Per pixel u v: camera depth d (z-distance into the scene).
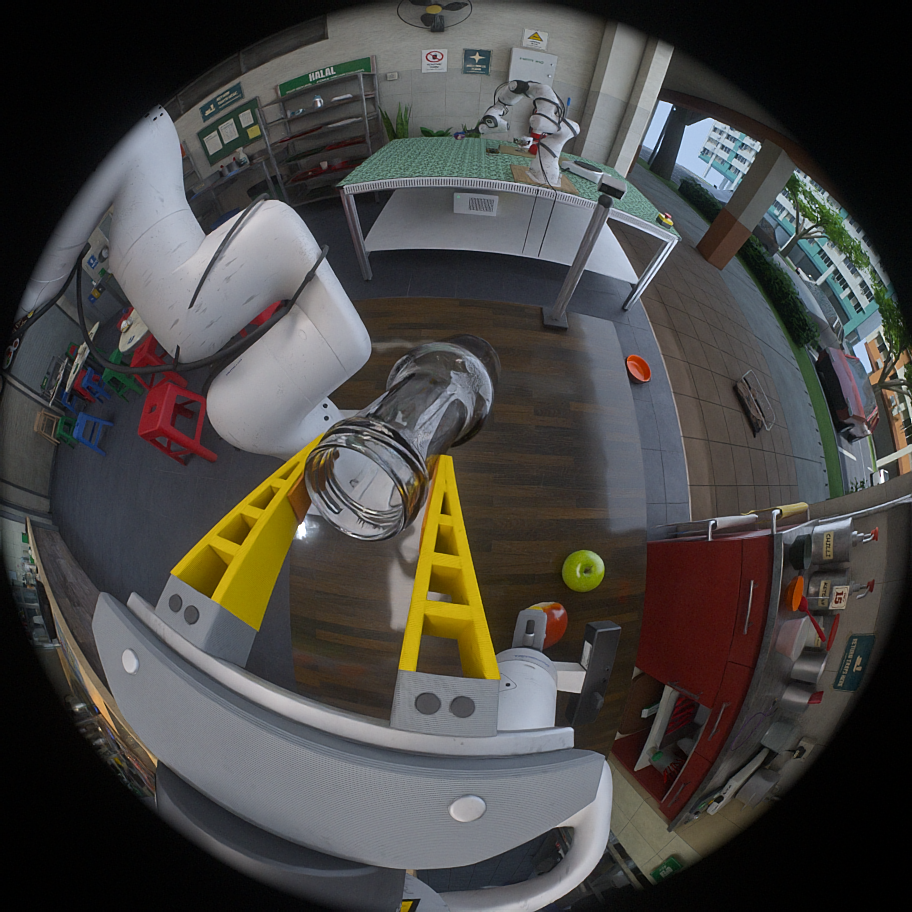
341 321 0.197
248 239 0.113
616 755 0.645
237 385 0.173
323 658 0.398
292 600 0.424
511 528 0.477
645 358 1.464
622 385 0.562
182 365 0.137
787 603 0.264
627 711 0.782
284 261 0.143
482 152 0.994
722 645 0.437
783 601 0.282
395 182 0.832
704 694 0.410
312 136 1.099
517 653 0.216
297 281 0.163
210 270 0.107
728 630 0.438
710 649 0.478
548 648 0.421
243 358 0.176
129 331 0.594
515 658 0.206
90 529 0.923
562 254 1.365
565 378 0.557
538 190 0.845
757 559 0.413
